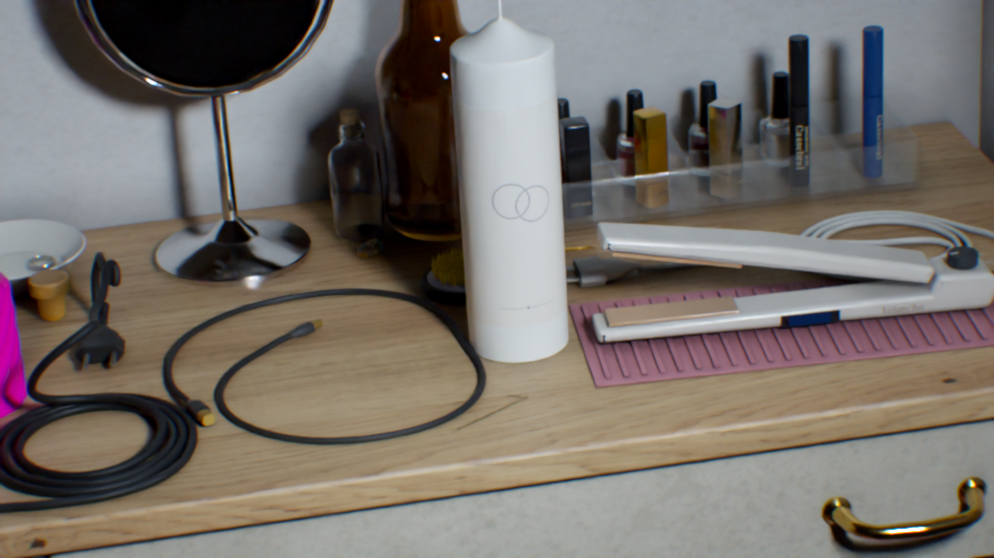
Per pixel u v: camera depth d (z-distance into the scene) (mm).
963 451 1824
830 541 1833
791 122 2085
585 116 2166
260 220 2089
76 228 2121
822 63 2187
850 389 1804
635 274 1986
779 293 1898
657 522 1801
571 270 1984
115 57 1982
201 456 1768
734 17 2156
